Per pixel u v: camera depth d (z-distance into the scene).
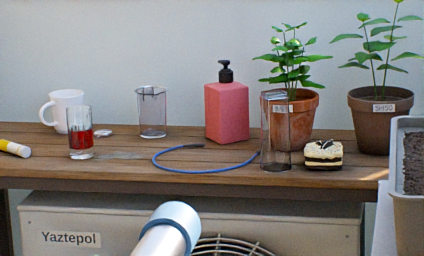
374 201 2.068
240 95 2.303
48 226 2.286
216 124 2.312
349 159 2.183
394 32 2.356
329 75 2.414
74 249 2.290
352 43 2.382
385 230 1.687
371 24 2.164
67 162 2.227
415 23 2.341
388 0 2.338
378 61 2.382
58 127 2.436
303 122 2.228
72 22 2.502
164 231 0.600
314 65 2.414
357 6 2.356
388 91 2.273
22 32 2.535
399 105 2.150
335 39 2.194
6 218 2.618
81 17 2.494
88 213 2.257
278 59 2.247
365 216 2.411
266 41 2.421
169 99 2.509
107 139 2.385
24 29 2.532
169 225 0.609
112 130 2.457
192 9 2.434
